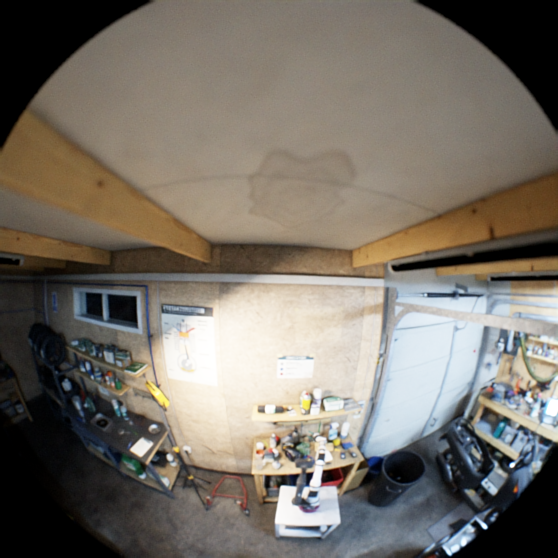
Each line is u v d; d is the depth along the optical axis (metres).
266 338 1.347
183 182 0.429
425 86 0.083
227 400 1.326
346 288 1.393
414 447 1.446
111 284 1.170
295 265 1.358
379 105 0.162
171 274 1.241
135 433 0.940
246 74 0.127
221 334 1.319
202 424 1.306
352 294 1.398
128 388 1.196
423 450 1.309
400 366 1.469
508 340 1.016
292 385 1.369
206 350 1.308
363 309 1.409
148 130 0.192
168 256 1.274
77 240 0.690
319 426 1.350
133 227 0.428
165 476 0.909
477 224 0.326
